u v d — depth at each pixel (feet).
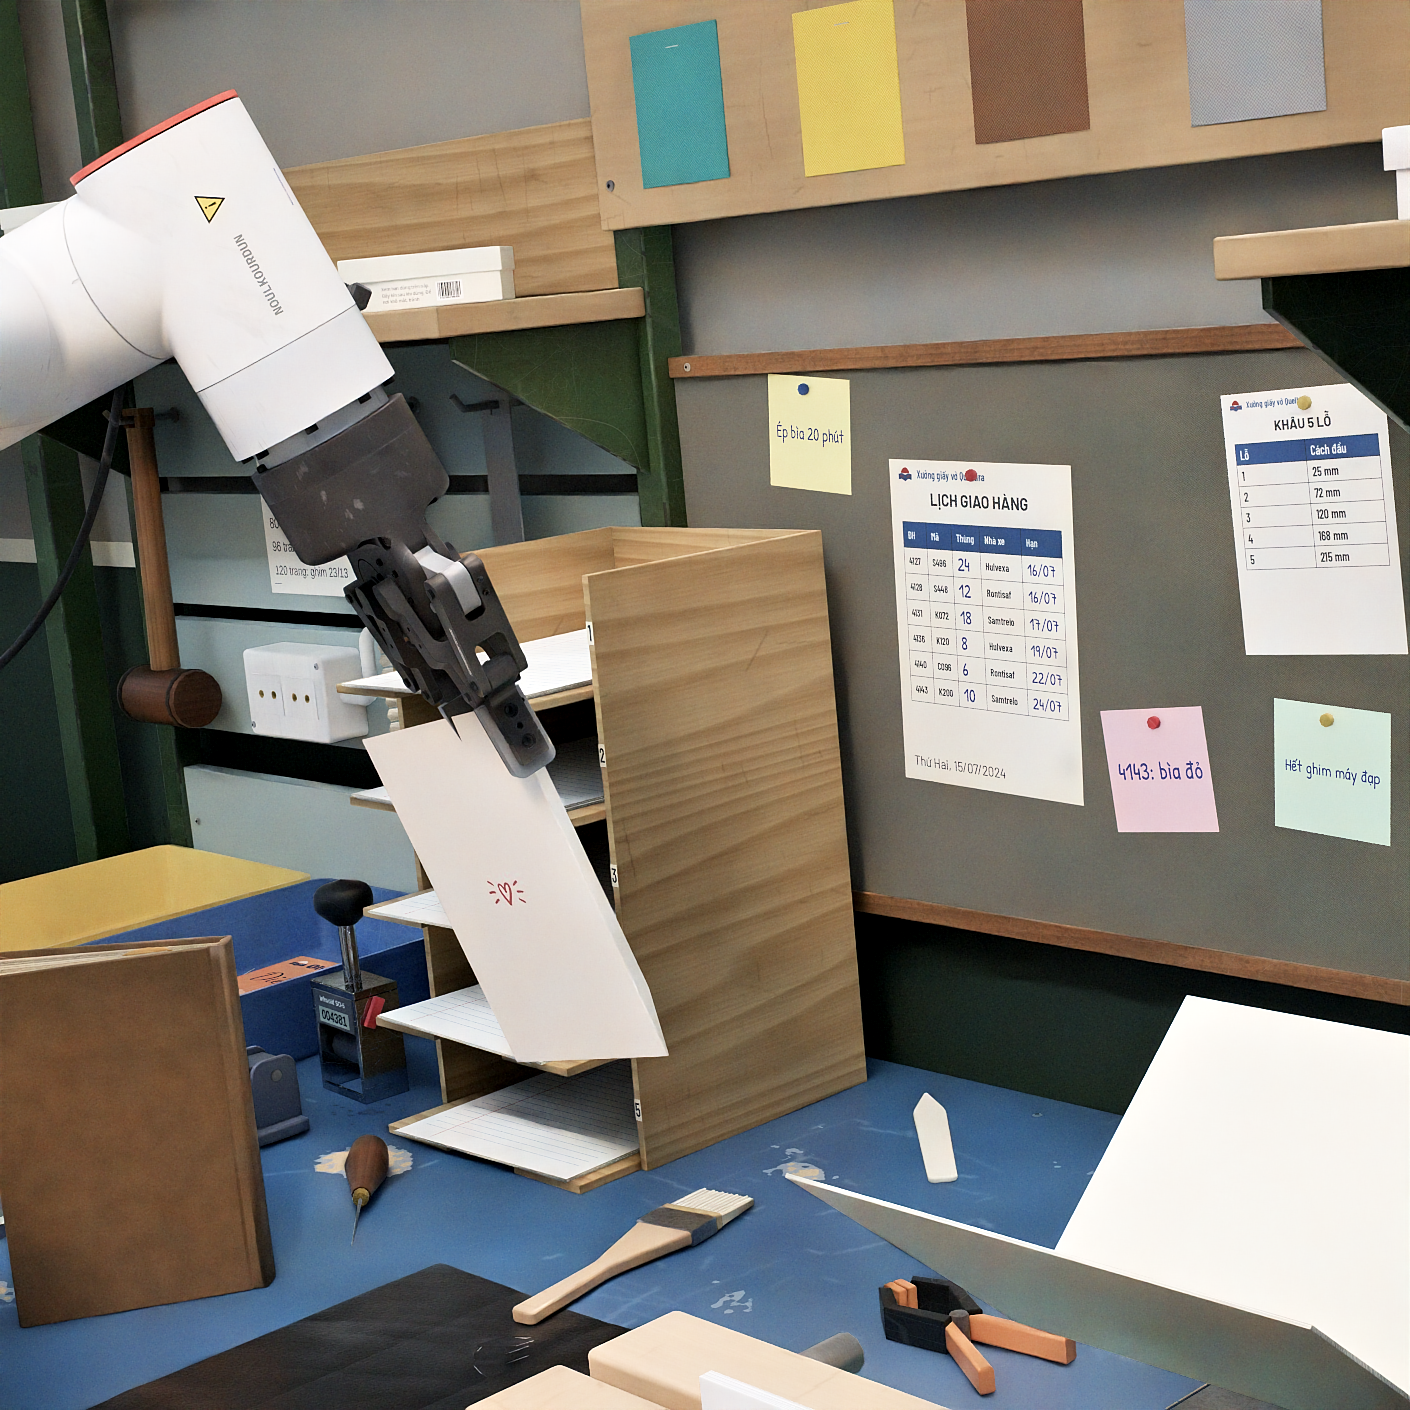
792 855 5.295
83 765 7.888
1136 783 4.902
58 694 7.920
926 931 5.561
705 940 5.139
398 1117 5.555
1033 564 4.996
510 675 3.502
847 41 4.980
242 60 6.892
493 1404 2.806
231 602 7.185
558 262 5.862
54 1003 4.489
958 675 5.202
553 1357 4.219
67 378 3.486
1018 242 5.009
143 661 7.912
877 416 5.237
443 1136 5.305
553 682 4.955
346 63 6.544
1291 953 4.709
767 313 5.569
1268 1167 3.459
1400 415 4.055
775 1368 2.831
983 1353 4.096
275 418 3.424
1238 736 4.707
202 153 3.346
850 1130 5.203
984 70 4.739
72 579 7.814
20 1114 4.506
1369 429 4.374
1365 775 4.508
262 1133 5.424
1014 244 5.017
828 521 5.401
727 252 5.627
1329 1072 3.507
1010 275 5.039
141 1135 4.558
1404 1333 3.172
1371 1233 3.296
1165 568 4.759
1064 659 4.983
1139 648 4.841
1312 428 4.459
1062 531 4.926
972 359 5.000
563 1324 4.350
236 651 7.214
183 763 7.565
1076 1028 5.286
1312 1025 3.579
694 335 5.757
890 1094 5.403
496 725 3.577
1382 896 4.537
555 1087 5.560
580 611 5.732
